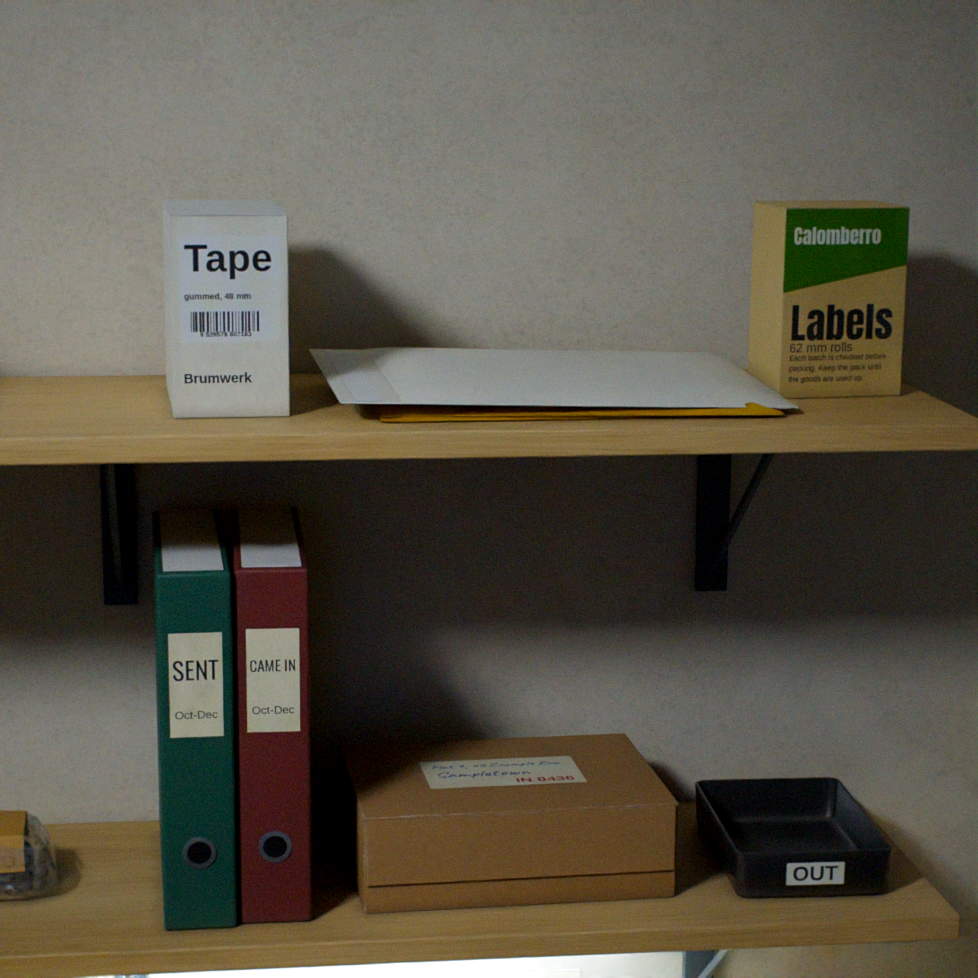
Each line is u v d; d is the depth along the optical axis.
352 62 1.622
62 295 1.633
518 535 1.718
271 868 1.521
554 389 1.491
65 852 1.660
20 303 1.631
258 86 1.618
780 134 1.674
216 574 1.465
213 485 1.679
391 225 1.652
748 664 1.765
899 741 1.797
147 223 1.630
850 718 1.787
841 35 1.663
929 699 1.792
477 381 1.497
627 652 1.750
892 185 1.694
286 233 1.452
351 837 1.605
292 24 1.611
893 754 1.798
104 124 1.610
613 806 1.558
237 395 1.471
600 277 1.681
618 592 1.738
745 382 1.549
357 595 1.712
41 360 1.642
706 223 1.682
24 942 1.496
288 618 1.484
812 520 1.745
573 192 1.664
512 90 1.642
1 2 1.582
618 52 1.645
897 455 1.742
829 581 1.759
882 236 1.558
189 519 1.618
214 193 1.631
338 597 1.711
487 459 1.701
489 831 1.547
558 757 1.660
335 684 1.726
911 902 1.579
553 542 1.723
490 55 1.634
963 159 1.696
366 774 1.620
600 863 1.566
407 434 1.430
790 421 1.479
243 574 1.473
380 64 1.625
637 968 1.812
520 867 1.557
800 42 1.661
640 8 1.640
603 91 1.650
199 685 1.480
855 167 1.687
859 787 1.801
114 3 1.592
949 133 1.690
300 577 1.478
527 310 1.680
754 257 1.603
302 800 1.513
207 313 1.455
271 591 1.478
